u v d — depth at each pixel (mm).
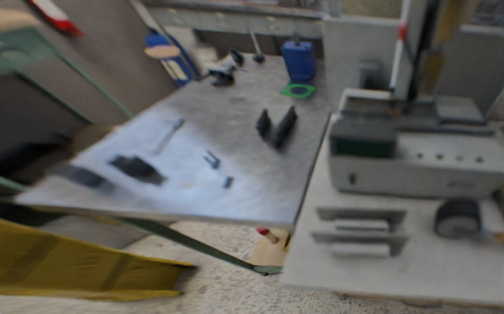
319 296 1108
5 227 576
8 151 1292
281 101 590
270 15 1532
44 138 1431
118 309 1022
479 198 361
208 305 1054
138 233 1225
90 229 1039
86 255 750
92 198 343
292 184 387
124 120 1890
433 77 271
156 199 349
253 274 1164
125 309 1024
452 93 489
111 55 1761
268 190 374
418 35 298
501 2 1666
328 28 392
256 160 424
